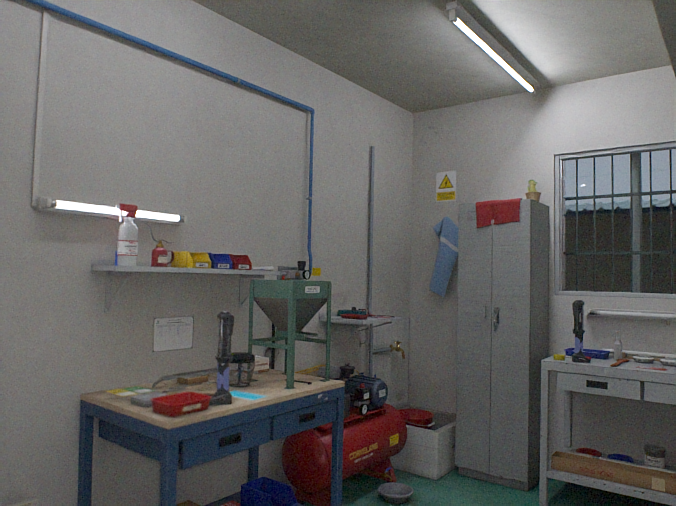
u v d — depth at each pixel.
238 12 2.657
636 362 2.961
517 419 3.218
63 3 2.055
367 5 2.563
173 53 2.409
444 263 3.881
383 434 3.140
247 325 2.815
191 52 2.543
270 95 2.919
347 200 3.534
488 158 3.837
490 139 3.834
